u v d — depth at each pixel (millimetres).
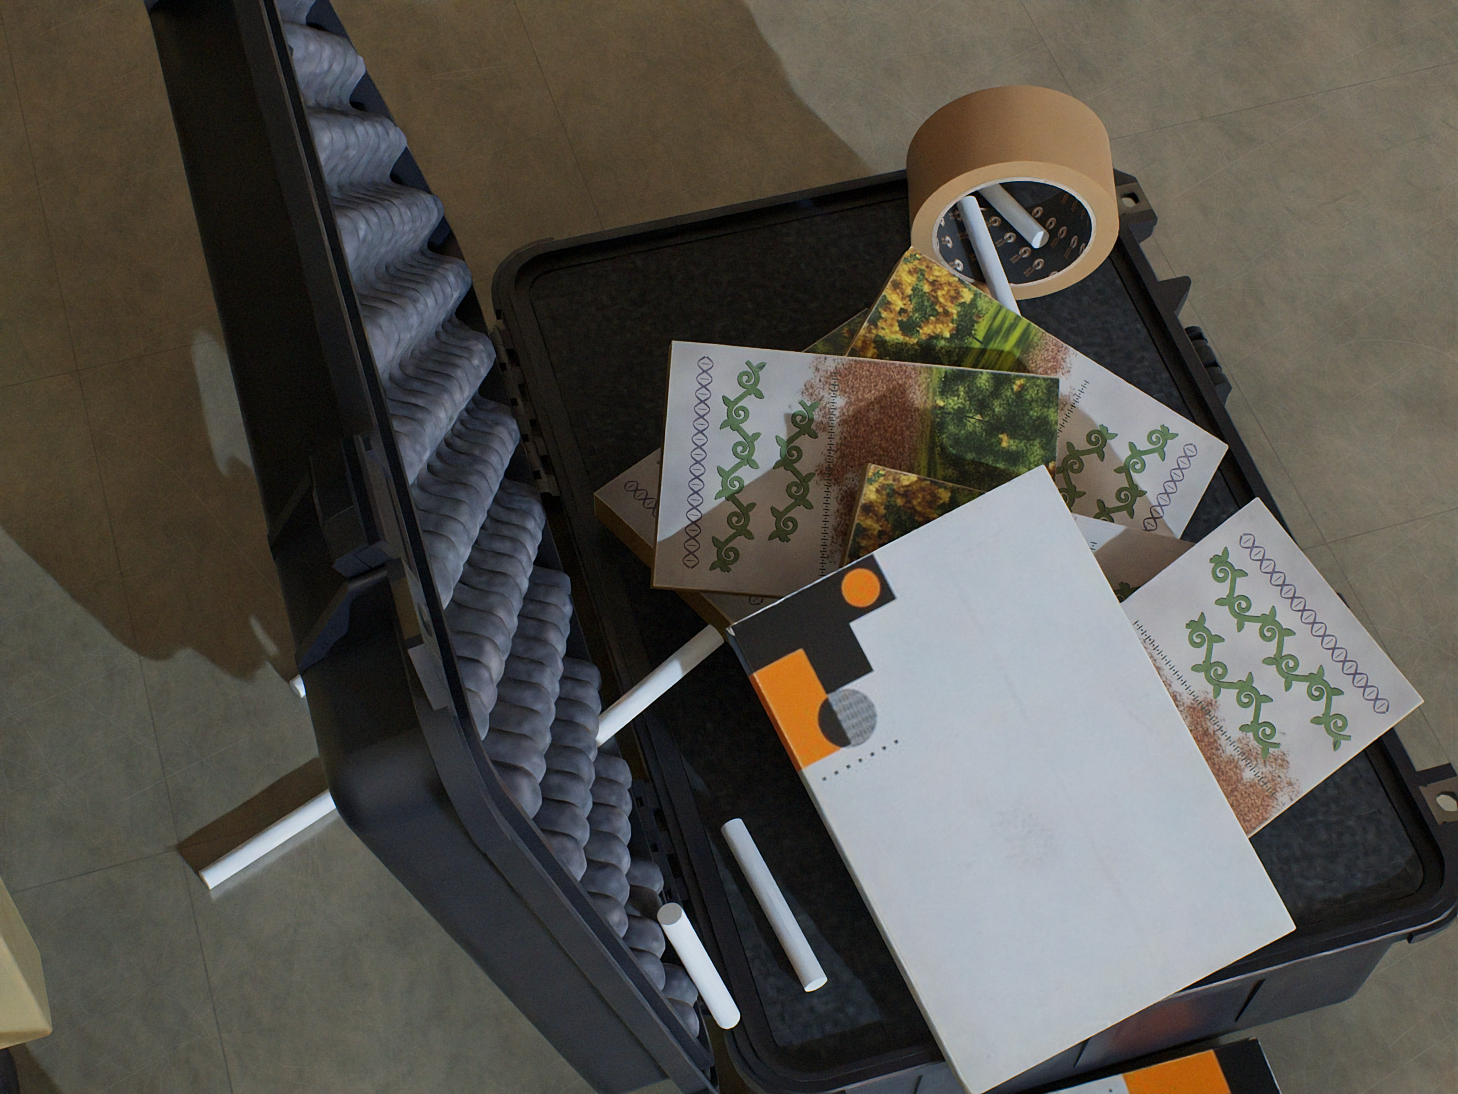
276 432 723
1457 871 981
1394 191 1374
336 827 1118
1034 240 1148
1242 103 1412
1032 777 927
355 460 663
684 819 983
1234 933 915
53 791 1125
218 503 1223
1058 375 1039
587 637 1183
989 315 1037
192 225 1333
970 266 1149
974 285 1149
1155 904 918
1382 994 1085
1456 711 1173
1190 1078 1035
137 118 1379
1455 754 1159
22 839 1110
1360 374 1295
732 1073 1054
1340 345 1306
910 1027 940
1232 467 1103
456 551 730
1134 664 931
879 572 941
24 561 1199
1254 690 945
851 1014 942
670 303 1152
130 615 1183
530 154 1371
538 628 912
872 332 1028
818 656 937
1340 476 1254
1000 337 1037
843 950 958
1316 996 1048
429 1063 1052
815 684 936
